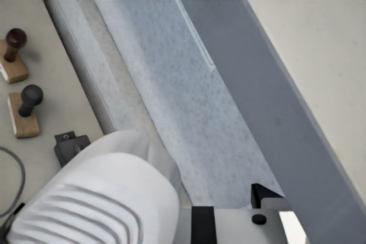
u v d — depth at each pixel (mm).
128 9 588
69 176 109
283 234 189
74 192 106
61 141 623
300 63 103
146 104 607
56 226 107
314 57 106
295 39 105
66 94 679
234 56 110
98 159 106
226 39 110
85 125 672
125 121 605
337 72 107
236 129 489
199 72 512
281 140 105
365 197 94
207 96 511
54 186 112
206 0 112
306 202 103
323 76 104
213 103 507
